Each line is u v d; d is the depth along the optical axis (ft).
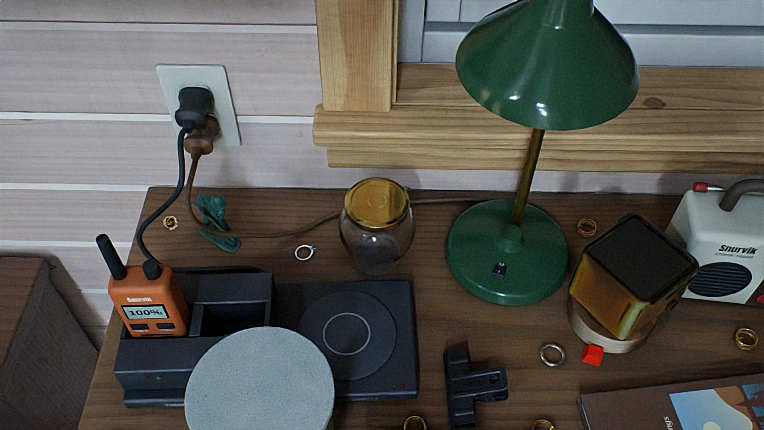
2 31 2.251
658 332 2.413
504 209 2.657
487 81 1.578
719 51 2.526
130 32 2.246
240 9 2.171
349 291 2.428
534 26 1.528
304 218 2.715
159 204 2.756
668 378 2.308
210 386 1.696
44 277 3.124
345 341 2.307
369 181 2.411
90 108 2.506
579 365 2.335
